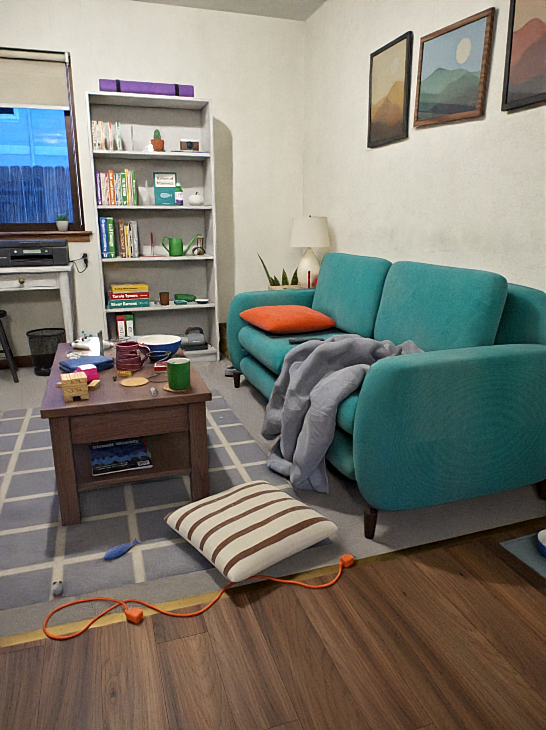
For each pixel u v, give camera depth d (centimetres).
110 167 358.4
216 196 389.4
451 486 169.0
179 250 364.5
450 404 160.2
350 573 152.9
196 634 130.2
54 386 185.7
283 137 394.5
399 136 272.4
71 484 172.9
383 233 301.4
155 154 340.6
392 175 287.0
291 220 412.6
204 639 128.5
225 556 145.6
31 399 305.4
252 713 108.7
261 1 343.5
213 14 358.1
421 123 253.5
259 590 145.9
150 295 388.6
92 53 340.8
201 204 364.2
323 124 364.0
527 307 181.9
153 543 166.6
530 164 196.3
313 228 343.6
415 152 265.0
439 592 144.7
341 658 122.7
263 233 407.9
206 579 150.5
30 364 375.3
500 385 164.9
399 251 287.2
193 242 389.2
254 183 396.1
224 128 379.2
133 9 342.0
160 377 196.3
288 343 254.4
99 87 335.9
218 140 380.0
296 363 211.3
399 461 160.0
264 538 151.5
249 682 116.2
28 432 255.5
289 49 380.0
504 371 164.4
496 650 124.5
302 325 271.4
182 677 117.5
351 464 177.9
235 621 134.4
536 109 191.2
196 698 112.2
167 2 344.1
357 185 325.6
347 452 181.1
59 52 336.9
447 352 165.4
